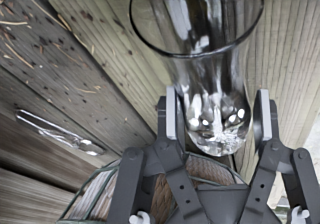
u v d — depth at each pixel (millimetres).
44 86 159
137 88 149
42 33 117
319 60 112
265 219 101
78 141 231
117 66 132
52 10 107
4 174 246
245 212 92
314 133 1189
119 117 187
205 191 100
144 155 100
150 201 116
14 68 145
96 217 143
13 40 123
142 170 100
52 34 116
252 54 113
